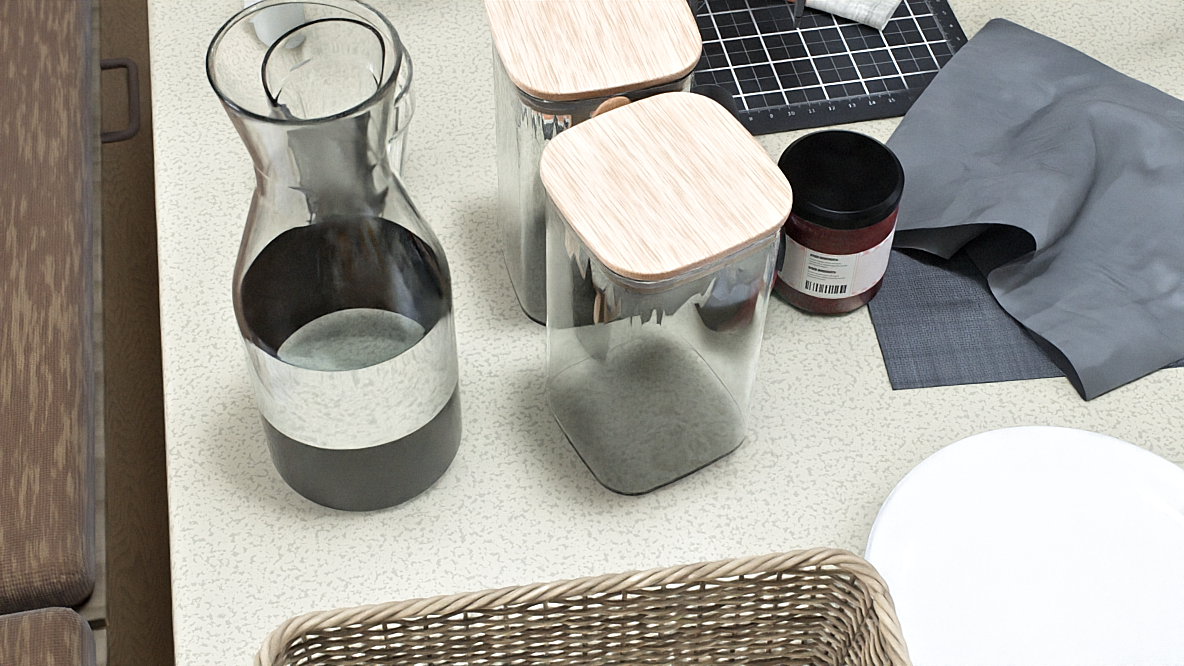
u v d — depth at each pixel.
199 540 0.740
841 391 0.804
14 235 1.244
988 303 0.841
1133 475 0.758
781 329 0.829
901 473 0.773
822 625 0.673
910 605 0.715
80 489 1.108
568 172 0.655
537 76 0.693
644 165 0.659
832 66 0.955
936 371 0.812
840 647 0.674
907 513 0.740
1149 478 0.756
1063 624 0.716
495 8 0.721
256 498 0.756
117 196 1.510
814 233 0.787
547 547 0.742
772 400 0.799
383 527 0.747
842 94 0.939
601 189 0.650
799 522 0.754
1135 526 0.748
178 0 0.984
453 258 0.855
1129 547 0.742
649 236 0.634
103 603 1.107
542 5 0.723
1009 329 0.830
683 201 0.646
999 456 0.762
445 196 0.884
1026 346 0.824
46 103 1.339
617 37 0.710
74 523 1.087
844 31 0.975
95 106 1.422
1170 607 0.723
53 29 1.398
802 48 0.964
